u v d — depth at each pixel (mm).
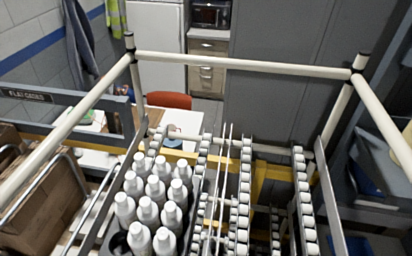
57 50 1870
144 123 914
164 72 3161
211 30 2945
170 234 531
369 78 850
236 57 898
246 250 612
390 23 737
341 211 1042
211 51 2965
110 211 1146
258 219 1517
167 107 2156
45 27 1728
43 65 1753
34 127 1117
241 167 828
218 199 1172
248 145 873
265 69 708
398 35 612
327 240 1058
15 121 1127
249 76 934
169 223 551
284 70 699
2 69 1449
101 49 2466
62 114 1961
